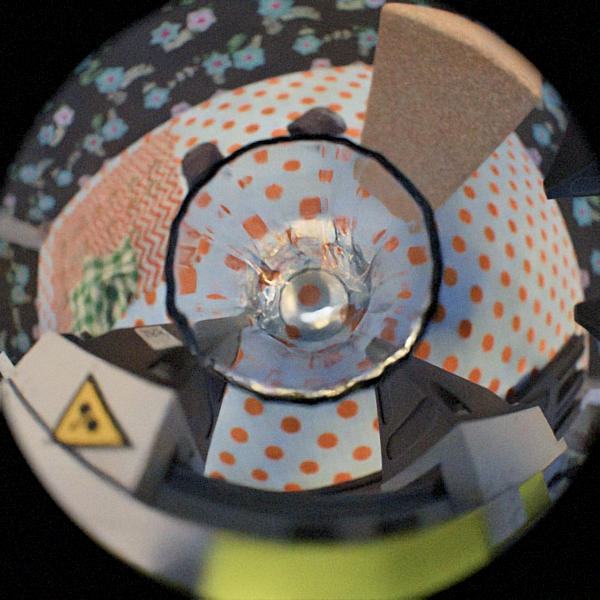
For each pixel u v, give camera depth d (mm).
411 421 55
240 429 241
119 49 85
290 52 238
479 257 243
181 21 98
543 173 239
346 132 271
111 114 201
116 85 151
